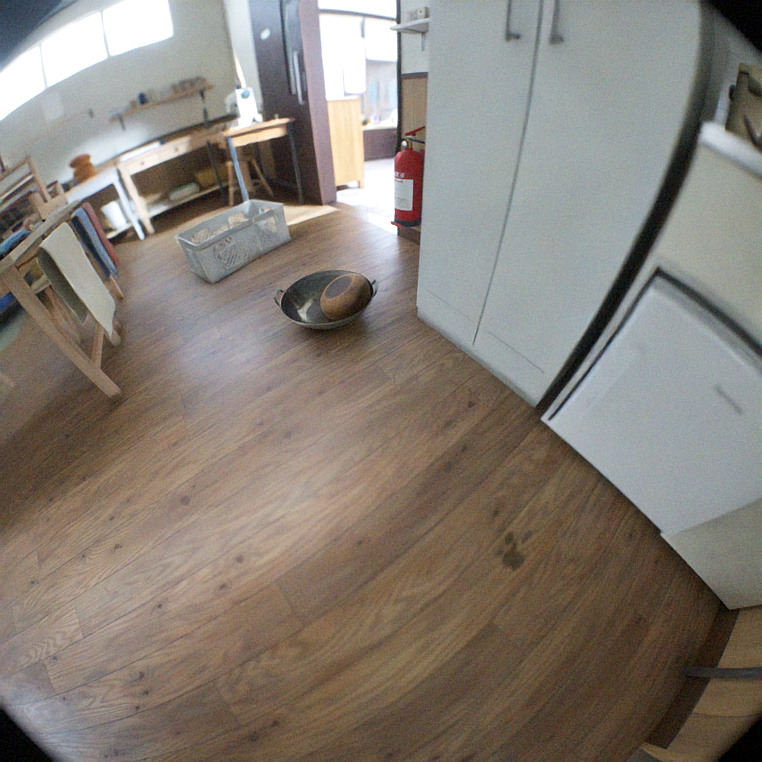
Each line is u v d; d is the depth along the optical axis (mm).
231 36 1487
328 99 1749
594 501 676
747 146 118
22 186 528
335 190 2096
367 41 2382
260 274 1426
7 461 695
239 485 738
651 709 278
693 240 263
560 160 414
